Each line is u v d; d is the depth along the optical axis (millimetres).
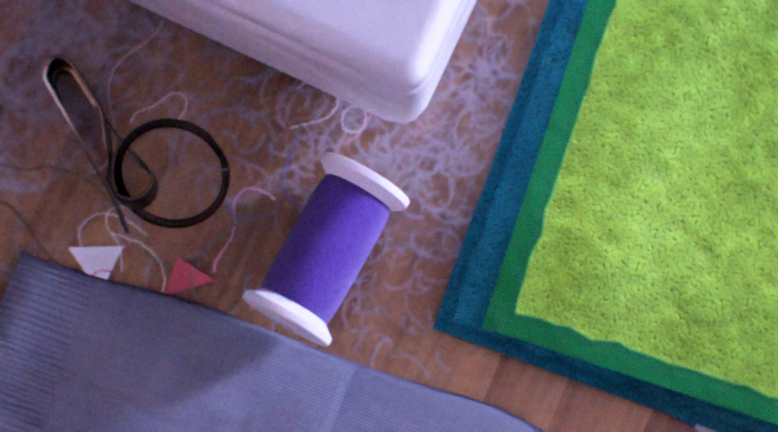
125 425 548
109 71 561
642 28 551
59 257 556
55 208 558
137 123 560
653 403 549
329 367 550
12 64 561
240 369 549
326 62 504
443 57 517
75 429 548
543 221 547
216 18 511
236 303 555
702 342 545
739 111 550
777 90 551
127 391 548
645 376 545
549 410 552
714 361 544
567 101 551
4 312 549
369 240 536
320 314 532
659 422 552
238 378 549
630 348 545
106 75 561
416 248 556
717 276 547
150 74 561
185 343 550
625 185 546
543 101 554
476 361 553
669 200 547
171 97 560
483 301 550
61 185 558
